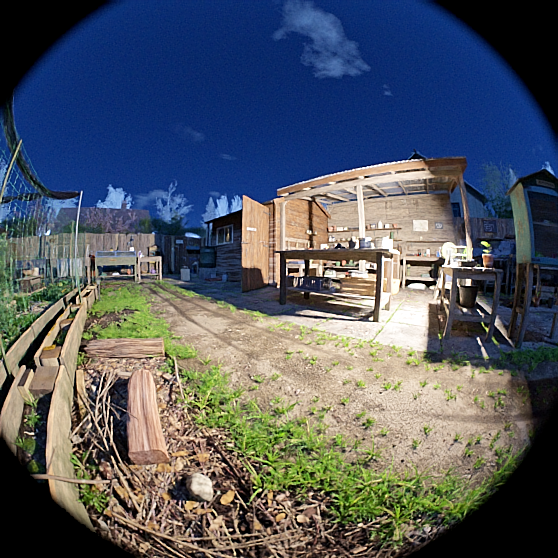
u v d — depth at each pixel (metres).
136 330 1.468
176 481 0.289
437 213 3.800
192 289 4.157
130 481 0.216
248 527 0.165
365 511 0.171
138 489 0.200
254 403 0.737
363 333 1.591
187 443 0.471
